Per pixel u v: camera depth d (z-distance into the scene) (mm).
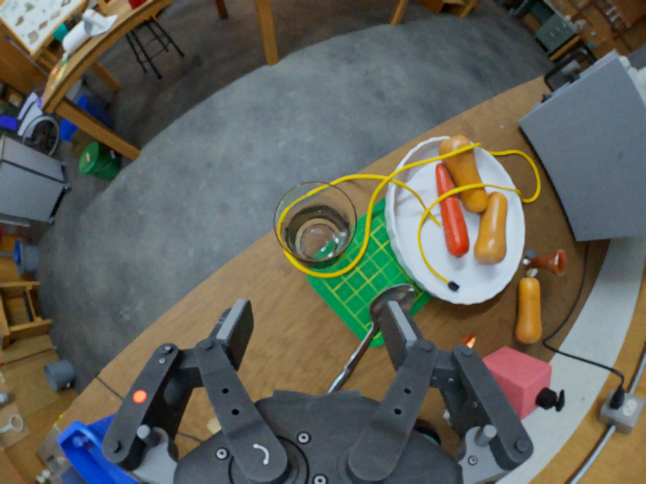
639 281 233
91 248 1097
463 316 358
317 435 54
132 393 53
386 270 345
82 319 1064
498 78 1434
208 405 314
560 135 290
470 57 1414
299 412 62
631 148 132
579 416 202
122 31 374
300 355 332
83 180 1094
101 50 367
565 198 361
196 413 311
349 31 1315
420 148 322
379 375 342
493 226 313
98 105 995
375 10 1352
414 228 344
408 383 67
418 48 1362
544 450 211
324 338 336
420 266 342
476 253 328
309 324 335
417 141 361
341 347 338
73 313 1052
